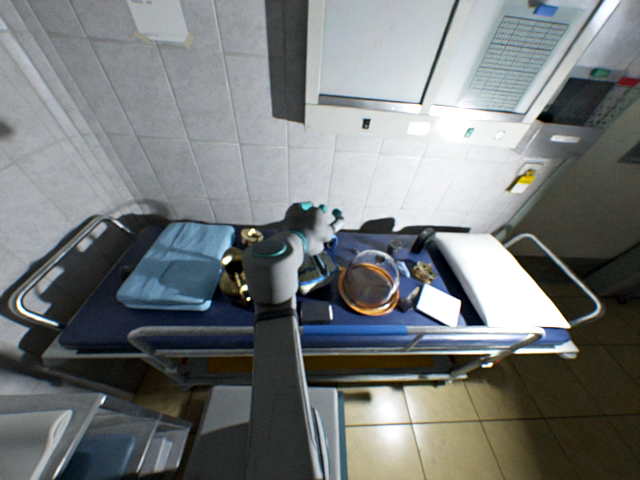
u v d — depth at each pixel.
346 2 0.601
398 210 1.223
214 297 0.847
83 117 0.834
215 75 0.763
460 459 1.171
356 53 0.679
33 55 0.692
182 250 0.887
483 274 0.922
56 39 0.684
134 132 0.886
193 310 0.803
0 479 0.453
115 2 0.634
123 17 0.656
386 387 1.375
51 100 0.762
